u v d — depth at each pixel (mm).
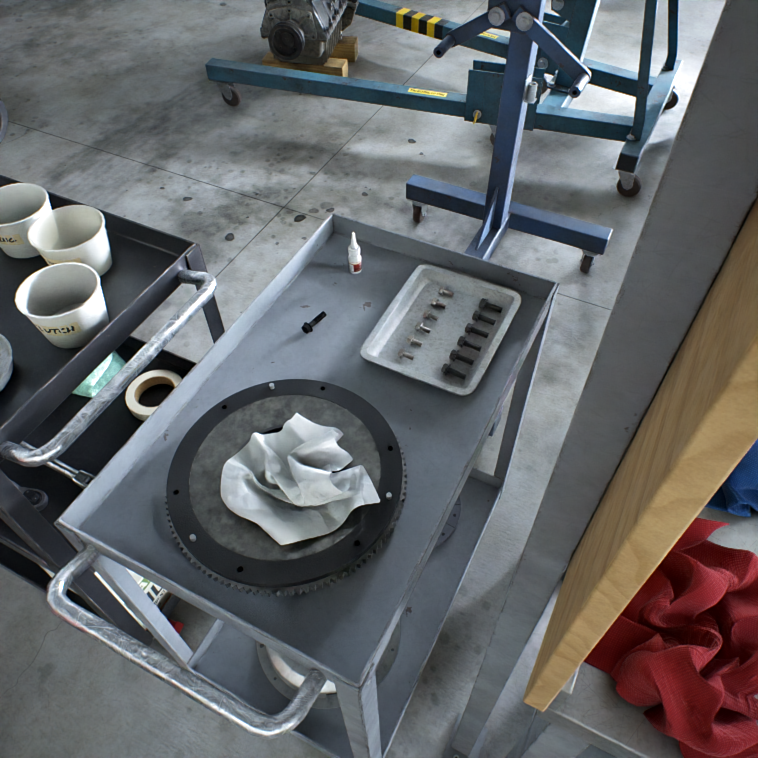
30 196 1089
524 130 2814
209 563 761
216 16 3607
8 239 1031
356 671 713
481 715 1052
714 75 250
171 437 913
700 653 534
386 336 1021
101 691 1412
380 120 2885
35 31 3522
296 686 1262
